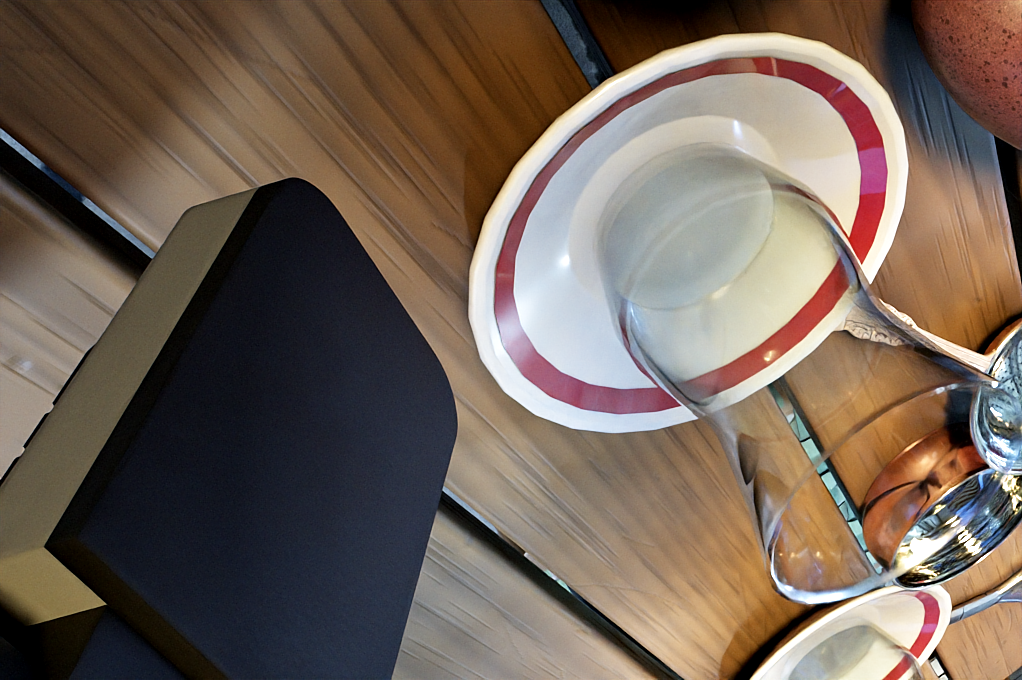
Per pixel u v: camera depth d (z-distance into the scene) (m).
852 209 0.301
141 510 0.059
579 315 0.281
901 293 0.362
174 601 0.060
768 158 0.285
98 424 0.062
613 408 0.297
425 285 0.259
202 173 0.214
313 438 0.075
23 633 0.057
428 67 0.225
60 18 0.185
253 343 0.071
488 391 0.292
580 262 0.274
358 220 0.239
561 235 0.263
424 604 0.335
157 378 0.064
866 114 0.275
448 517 0.319
